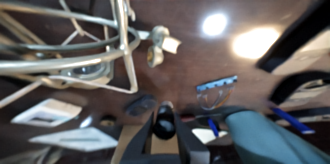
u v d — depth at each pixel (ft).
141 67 0.620
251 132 0.938
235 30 0.492
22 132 1.128
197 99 0.921
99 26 0.450
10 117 0.922
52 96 0.776
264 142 0.858
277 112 1.048
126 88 0.758
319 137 3.893
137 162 0.275
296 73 0.729
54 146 1.543
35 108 0.734
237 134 1.022
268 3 0.436
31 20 0.444
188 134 0.368
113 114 1.044
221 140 2.016
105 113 1.017
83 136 1.390
